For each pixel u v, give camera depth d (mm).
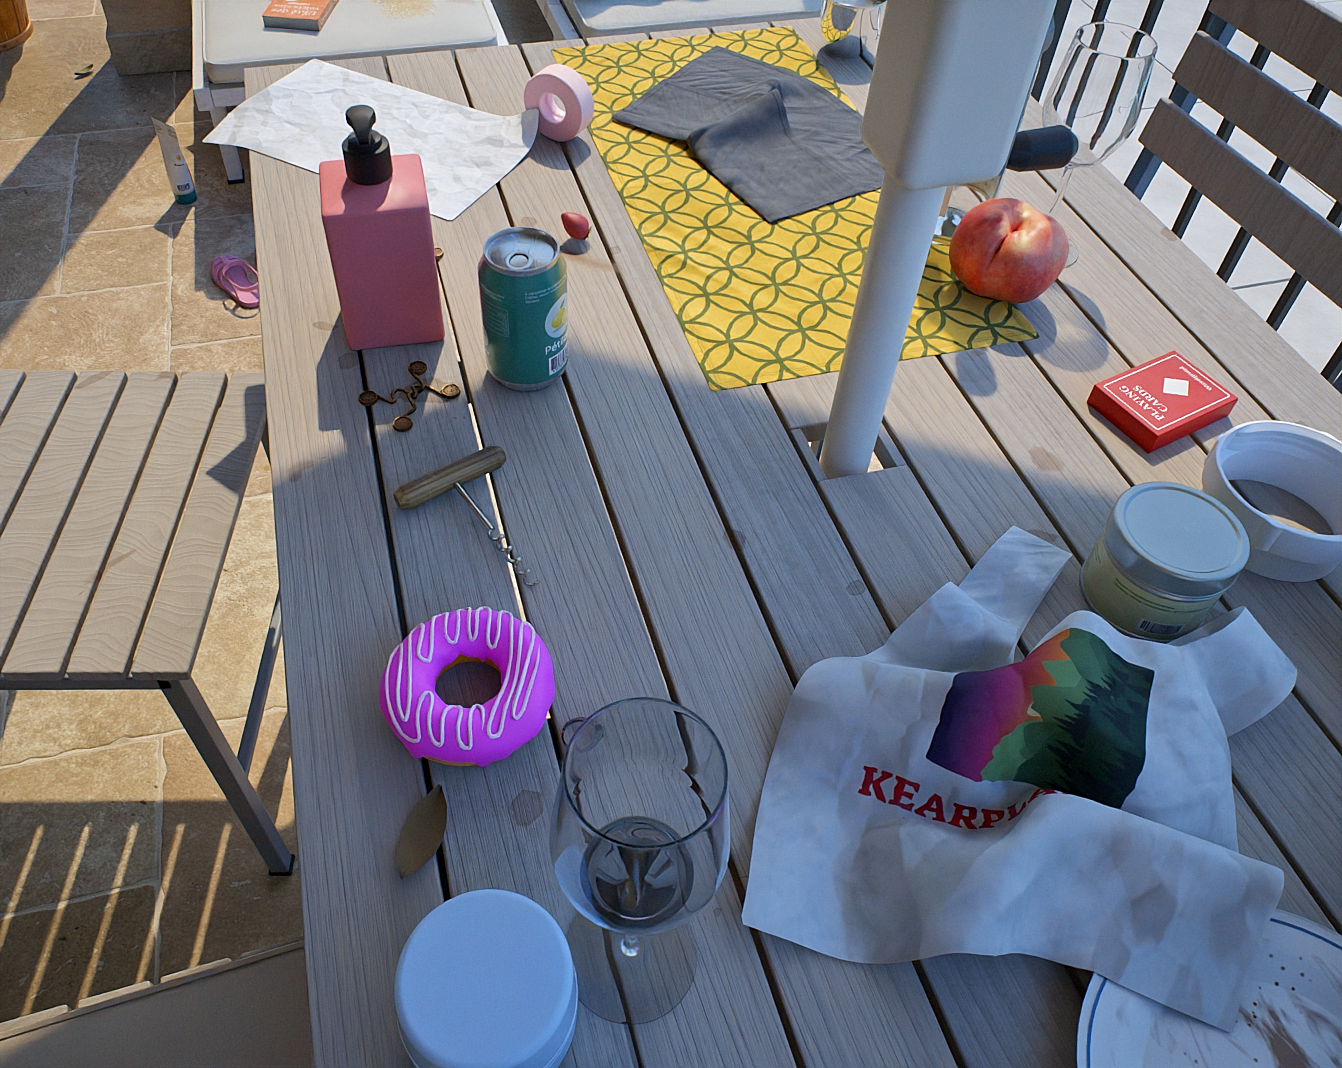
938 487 789
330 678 659
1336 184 1127
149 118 2521
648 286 938
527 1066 479
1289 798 631
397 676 621
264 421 1224
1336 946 554
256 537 1687
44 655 995
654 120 1122
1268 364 900
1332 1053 530
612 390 846
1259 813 626
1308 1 1135
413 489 744
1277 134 1182
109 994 800
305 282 923
